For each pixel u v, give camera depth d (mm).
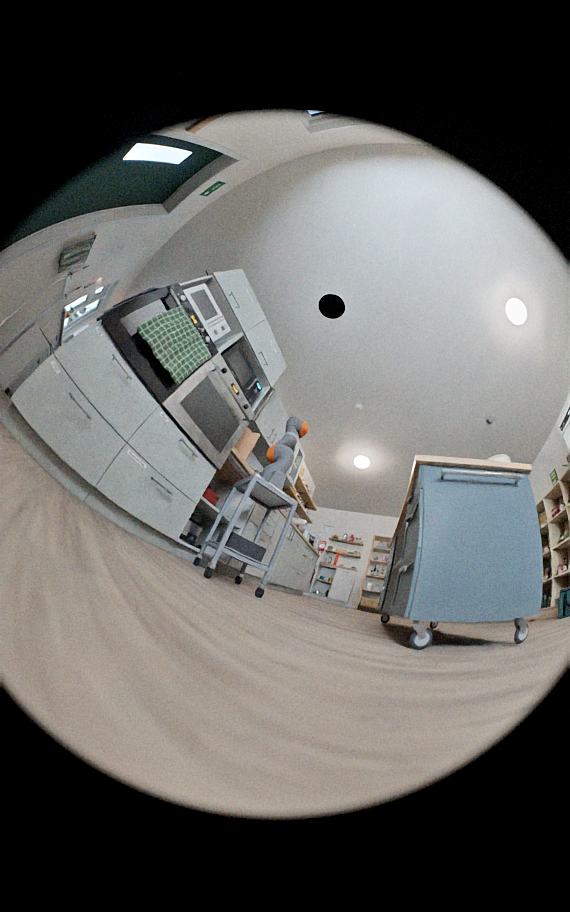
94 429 647
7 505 106
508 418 1421
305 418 3168
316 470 4255
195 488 1204
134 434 834
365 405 2515
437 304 1100
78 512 456
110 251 701
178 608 323
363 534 4699
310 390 2687
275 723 80
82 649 62
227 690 122
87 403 597
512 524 446
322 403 2793
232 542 1129
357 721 83
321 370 2359
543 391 799
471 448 2116
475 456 2165
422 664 261
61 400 481
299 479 3524
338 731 68
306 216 853
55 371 423
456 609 412
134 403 812
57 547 178
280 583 2362
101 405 661
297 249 1199
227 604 575
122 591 236
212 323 1172
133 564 425
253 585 1827
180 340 896
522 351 773
